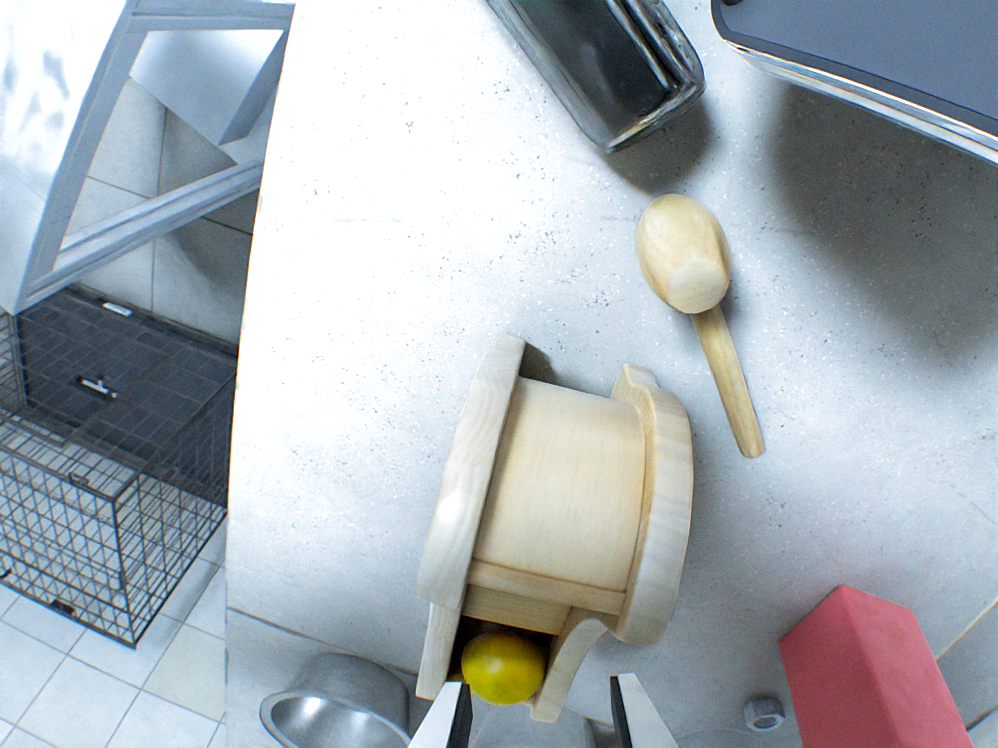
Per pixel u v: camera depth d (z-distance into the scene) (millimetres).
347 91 278
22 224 503
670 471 201
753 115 269
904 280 296
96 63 432
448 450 367
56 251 566
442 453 369
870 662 334
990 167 266
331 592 441
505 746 428
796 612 411
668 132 276
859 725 314
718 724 485
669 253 238
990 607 399
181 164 1224
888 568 387
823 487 359
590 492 203
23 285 539
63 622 1185
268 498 402
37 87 442
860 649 346
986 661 382
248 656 499
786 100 264
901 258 291
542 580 190
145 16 447
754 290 306
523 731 450
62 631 1167
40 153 470
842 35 128
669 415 223
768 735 491
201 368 1444
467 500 186
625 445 218
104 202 1276
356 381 351
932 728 300
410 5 259
